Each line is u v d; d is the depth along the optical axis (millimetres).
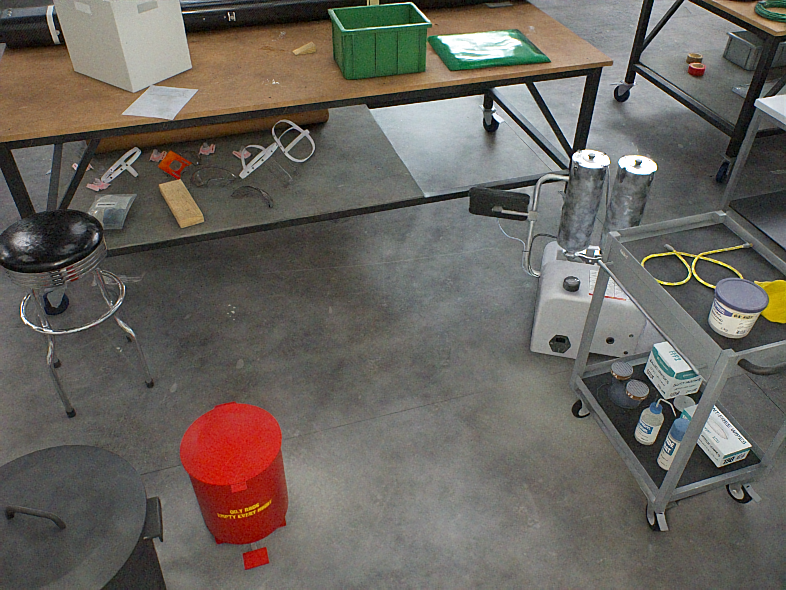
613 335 2912
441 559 2289
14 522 1653
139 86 2905
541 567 2272
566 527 2385
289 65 3135
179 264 3489
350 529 2369
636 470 2405
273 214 3275
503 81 3148
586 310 2789
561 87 5197
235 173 3561
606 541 2346
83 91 2898
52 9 3231
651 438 2384
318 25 3538
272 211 3295
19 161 4260
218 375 2910
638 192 2877
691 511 2438
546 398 2833
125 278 3398
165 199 3340
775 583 2239
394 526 2380
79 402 2789
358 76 3018
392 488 2496
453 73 3087
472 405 2800
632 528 2385
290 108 2909
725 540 2354
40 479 1750
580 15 6447
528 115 4828
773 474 2561
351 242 3650
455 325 3165
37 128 2639
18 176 2740
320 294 3322
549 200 3987
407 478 2530
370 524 2385
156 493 2469
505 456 2610
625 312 2749
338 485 2504
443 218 3833
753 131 3280
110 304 2578
